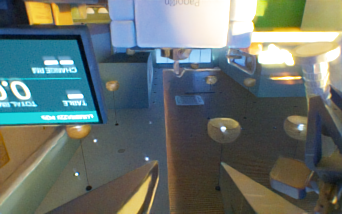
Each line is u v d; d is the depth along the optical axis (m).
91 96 0.392
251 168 4.060
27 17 0.361
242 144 4.883
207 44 0.204
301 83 8.083
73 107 0.405
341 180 0.211
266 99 7.886
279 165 0.319
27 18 0.361
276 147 4.772
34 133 3.023
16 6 0.335
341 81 0.279
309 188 0.282
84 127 2.984
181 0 0.190
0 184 2.395
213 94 8.434
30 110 0.403
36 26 0.324
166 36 0.201
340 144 0.196
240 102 7.565
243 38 0.202
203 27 0.198
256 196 0.065
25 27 0.319
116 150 4.504
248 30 0.199
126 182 0.073
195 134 5.332
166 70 12.917
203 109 6.938
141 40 0.202
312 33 0.496
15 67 0.347
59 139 3.638
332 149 4.702
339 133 0.194
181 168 4.069
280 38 0.493
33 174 2.875
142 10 0.193
